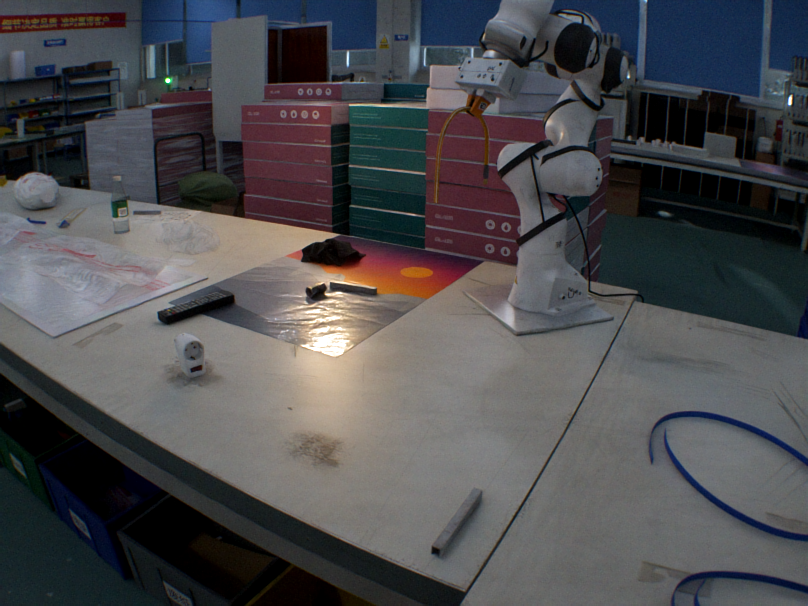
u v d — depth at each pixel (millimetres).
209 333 1261
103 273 1501
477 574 651
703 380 1088
